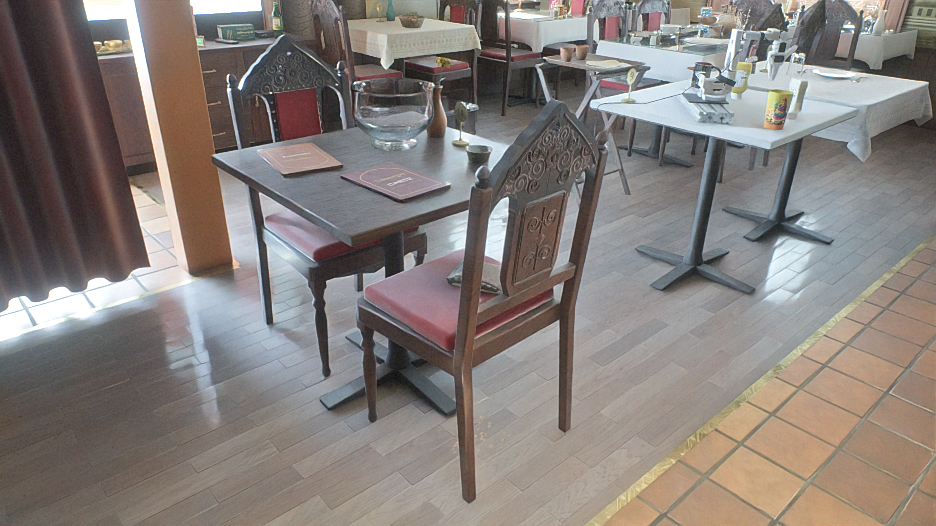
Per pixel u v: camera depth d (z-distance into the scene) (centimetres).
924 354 237.9
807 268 298.7
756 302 269.6
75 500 169.6
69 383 213.1
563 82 671.7
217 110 406.6
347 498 172.0
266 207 352.2
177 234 276.2
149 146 387.1
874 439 196.6
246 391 211.1
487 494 174.1
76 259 250.5
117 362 223.9
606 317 256.6
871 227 343.3
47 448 186.4
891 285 285.3
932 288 283.7
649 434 196.4
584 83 669.2
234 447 188.1
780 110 223.3
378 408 204.8
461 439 163.5
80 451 185.6
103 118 245.3
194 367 222.2
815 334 248.2
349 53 424.7
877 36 468.9
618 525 165.8
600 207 361.5
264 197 365.4
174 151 258.3
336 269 203.4
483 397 210.7
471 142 206.0
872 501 174.5
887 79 314.4
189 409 202.7
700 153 456.8
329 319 251.4
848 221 350.1
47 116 234.4
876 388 219.3
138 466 180.8
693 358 232.6
